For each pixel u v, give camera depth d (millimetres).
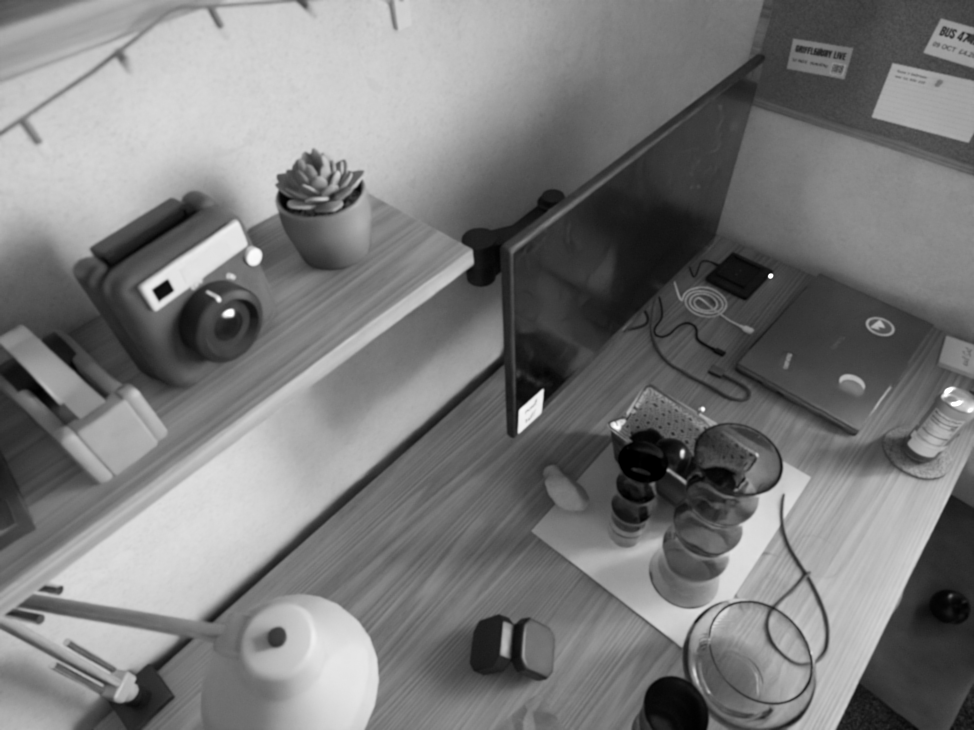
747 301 1271
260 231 654
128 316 444
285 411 841
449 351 1078
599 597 897
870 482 998
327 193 556
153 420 469
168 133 552
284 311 575
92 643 783
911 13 973
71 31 294
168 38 515
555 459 1048
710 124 840
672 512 975
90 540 445
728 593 891
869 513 964
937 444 966
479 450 1066
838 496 985
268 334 557
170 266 445
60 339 485
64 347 485
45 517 447
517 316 696
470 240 863
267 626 454
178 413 503
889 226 1193
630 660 841
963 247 1129
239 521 880
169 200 488
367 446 1031
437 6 703
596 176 697
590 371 1168
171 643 899
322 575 934
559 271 719
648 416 1026
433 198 855
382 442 1059
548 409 1116
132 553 760
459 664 847
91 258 448
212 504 823
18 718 752
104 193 537
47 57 292
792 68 1132
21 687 732
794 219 1313
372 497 1015
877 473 1008
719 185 985
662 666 835
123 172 540
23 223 502
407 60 709
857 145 1147
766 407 1100
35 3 292
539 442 1071
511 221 1026
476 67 795
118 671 777
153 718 818
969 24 935
